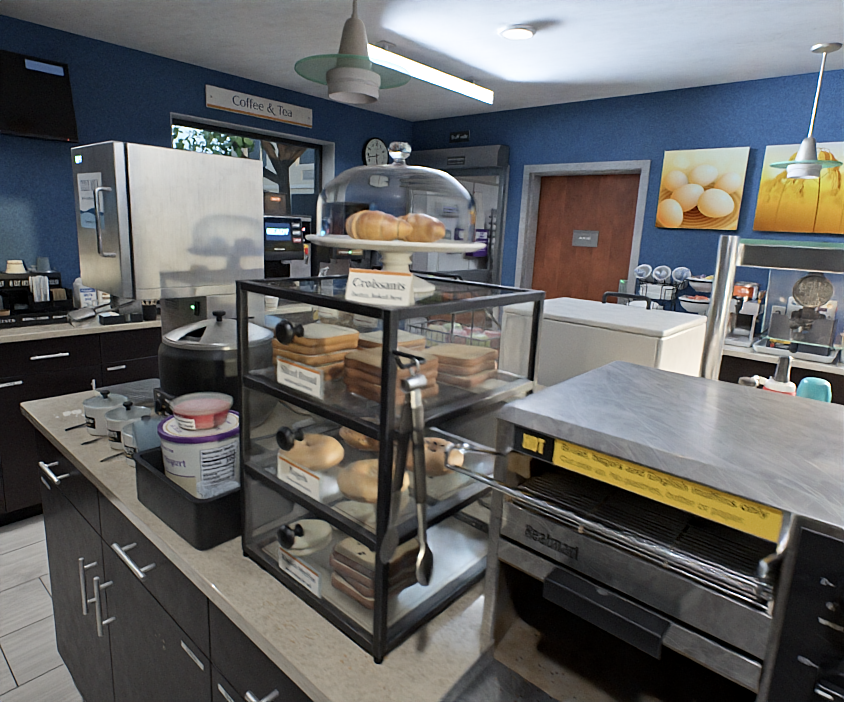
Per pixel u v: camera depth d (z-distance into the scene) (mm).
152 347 2906
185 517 933
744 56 2832
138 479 1055
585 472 550
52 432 1384
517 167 4357
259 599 812
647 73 3205
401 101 4230
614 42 2715
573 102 3985
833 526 413
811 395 1204
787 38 2555
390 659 713
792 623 442
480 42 2806
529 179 4293
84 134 3082
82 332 2617
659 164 3639
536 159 4237
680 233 3603
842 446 547
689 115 3483
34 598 2128
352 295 682
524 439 595
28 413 1519
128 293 1441
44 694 1710
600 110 3860
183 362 1332
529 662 652
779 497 443
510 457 621
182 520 943
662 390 716
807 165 2687
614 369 816
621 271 4050
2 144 2814
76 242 3141
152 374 2930
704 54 2830
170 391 1366
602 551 549
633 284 3834
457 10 2407
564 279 4365
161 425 1046
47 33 2879
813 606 430
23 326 2598
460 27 2609
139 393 1634
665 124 3585
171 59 3365
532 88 3663
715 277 926
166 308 1803
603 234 4108
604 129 3857
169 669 1078
